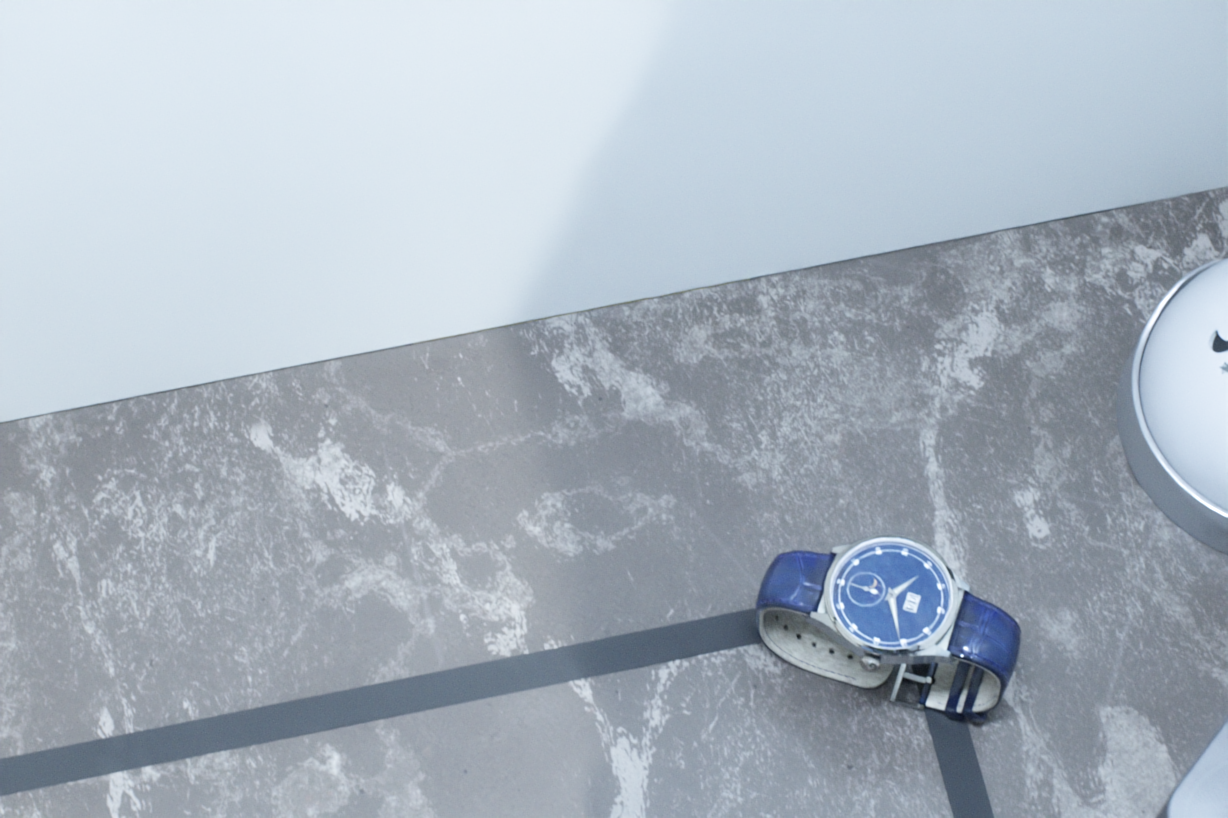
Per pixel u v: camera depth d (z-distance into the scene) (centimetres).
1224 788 54.3
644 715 85.9
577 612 87.7
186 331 88.6
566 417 91.3
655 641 87.2
